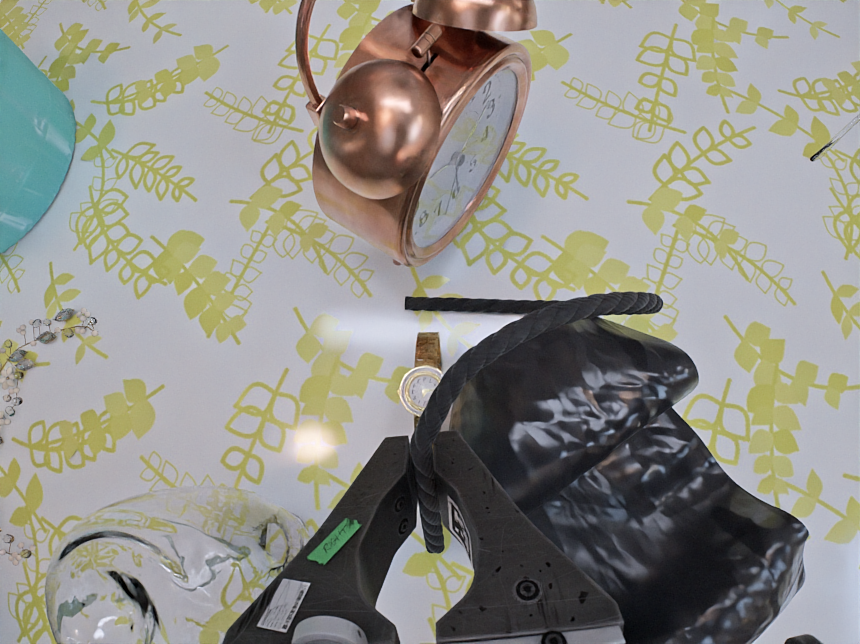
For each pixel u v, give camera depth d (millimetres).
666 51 306
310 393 266
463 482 142
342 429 260
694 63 302
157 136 317
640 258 272
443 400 154
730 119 290
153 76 331
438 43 172
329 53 323
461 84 165
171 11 347
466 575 237
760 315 259
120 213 304
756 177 279
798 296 260
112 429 268
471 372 153
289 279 283
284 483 254
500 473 204
